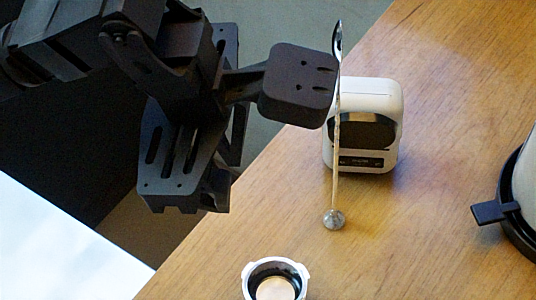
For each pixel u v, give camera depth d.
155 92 0.635
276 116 0.640
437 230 1.031
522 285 0.989
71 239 1.185
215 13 1.734
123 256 1.168
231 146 0.771
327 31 1.574
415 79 1.159
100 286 1.144
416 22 1.215
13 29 0.653
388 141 1.002
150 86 0.628
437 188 1.064
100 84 1.865
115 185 2.110
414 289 0.990
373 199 1.058
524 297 0.981
